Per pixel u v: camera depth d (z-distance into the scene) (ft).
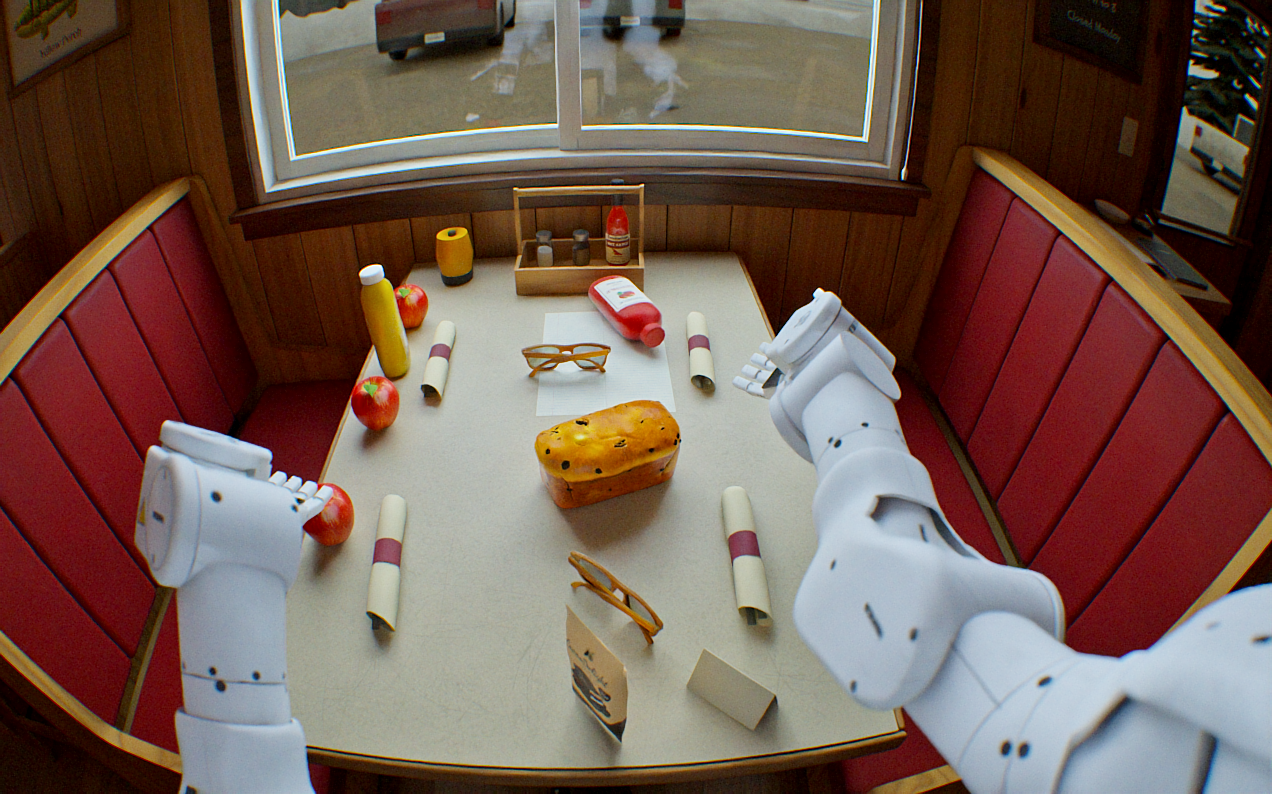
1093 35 3.392
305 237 4.530
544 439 2.735
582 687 1.917
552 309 4.091
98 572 2.717
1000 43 3.642
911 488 1.342
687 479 2.961
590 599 2.464
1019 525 3.625
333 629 2.294
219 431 4.406
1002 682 0.740
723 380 3.524
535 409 3.342
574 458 2.641
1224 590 1.682
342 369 5.190
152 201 3.525
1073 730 0.544
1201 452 2.073
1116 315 2.769
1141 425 2.538
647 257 4.643
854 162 4.419
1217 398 1.992
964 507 4.076
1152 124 3.854
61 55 2.954
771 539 2.683
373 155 4.404
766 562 2.590
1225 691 0.297
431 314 4.077
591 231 4.699
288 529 1.194
